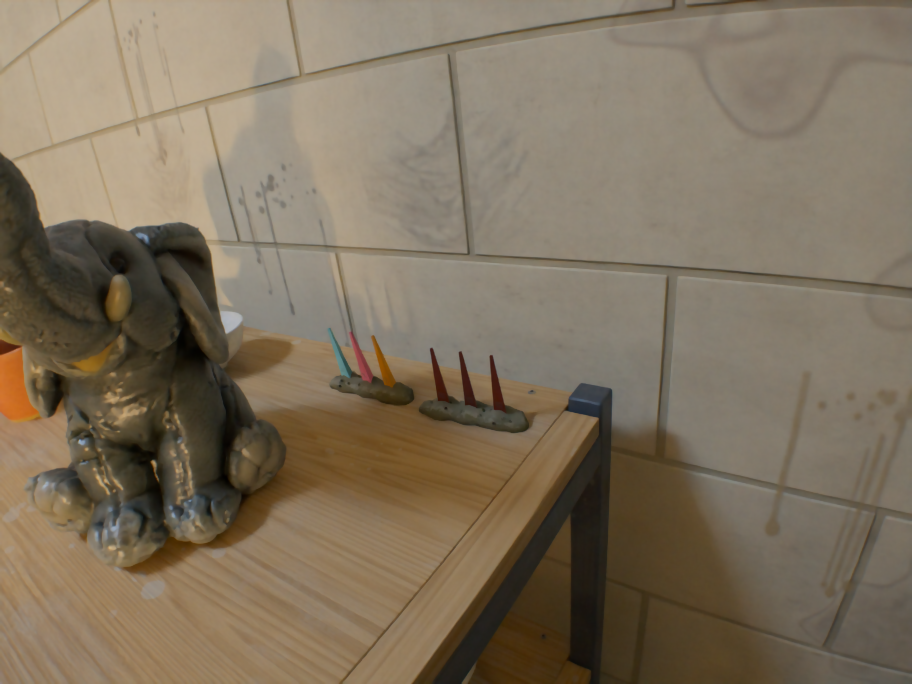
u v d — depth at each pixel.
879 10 0.288
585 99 0.421
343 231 0.637
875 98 0.312
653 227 0.434
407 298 0.624
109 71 0.781
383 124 0.540
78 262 0.256
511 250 0.519
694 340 0.454
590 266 0.483
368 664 0.255
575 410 0.445
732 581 0.533
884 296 0.358
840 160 0.340
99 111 0.845
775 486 0.468
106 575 0.324
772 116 0.353
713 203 0.400
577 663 0.591
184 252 0.376
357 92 0.541
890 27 0.288
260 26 0.575
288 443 0.449
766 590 0.513
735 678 0.584
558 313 0.519
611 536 0.601
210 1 0.600
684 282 0.439
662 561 0.574
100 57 0.781
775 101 0.348
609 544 0.608
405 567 0.312
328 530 0.347
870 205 0.340
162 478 0.347
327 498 0.377
